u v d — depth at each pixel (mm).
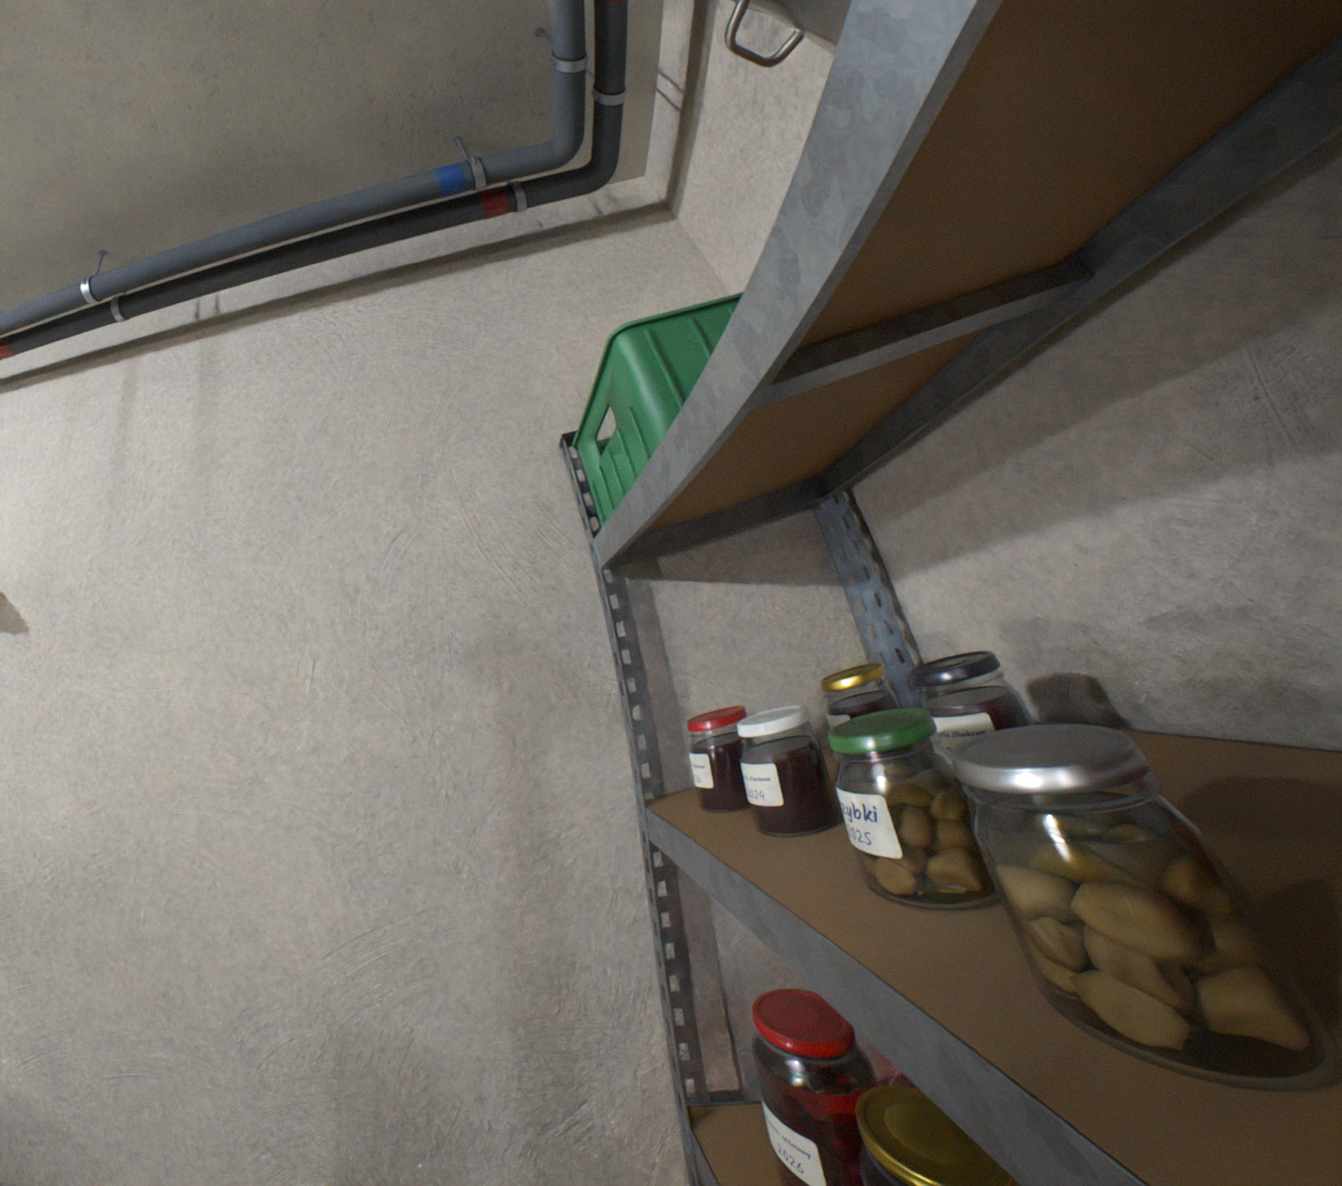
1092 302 142
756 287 196
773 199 539
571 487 686
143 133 895
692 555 554
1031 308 170
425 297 985
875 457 383
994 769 76
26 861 606
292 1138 275
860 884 128
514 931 375
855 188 116
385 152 934
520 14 698
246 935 468
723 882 203
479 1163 215
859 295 196
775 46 431
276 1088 320
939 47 69
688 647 493
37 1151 295
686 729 437
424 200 858
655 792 400
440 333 928
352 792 559
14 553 1004
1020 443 212
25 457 1153
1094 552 149
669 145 794
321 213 892
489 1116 244
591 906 360
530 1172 196
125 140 905
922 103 80
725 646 469
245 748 643
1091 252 138
